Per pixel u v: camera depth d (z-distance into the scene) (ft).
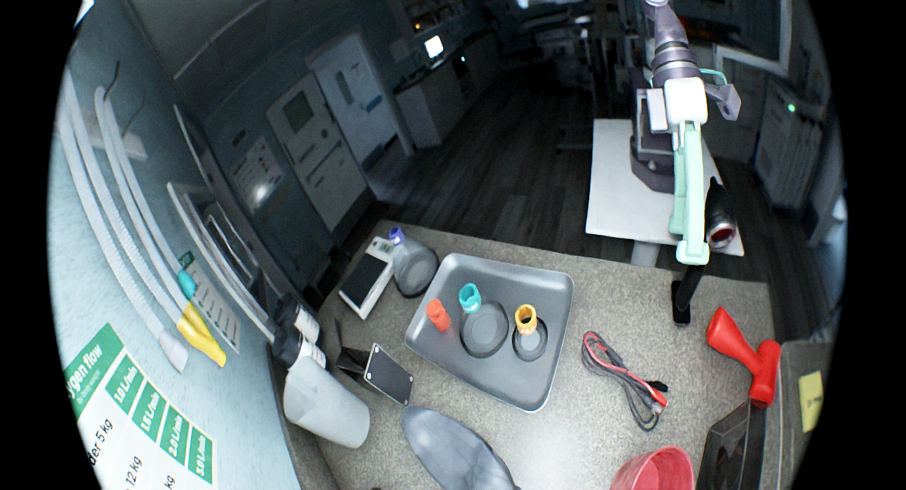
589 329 0.978
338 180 8.695
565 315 1.086
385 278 1.927
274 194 7.302
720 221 0.338
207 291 1.038
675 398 0.479
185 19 1.264
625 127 2.014
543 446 0.745
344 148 8.771
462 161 9.648
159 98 0.946
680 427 0.385
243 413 0.694
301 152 7.297
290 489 0.584
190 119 2.668
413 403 1.171
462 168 9.262
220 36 2.826
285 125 6.628
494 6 17.025
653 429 0.482
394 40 11.160
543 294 1.246
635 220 1.344
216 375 0.654
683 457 0.221
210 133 4.671
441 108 11.691
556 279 1.226
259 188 6.710
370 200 10.002
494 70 15.828
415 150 13.174
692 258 0.341
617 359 0.761
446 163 10.216
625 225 1.378
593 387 0.791
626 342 0.812
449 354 1.287
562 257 1.339
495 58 15.906
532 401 0.905
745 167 2.021
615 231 1.406
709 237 0.398
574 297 1.137
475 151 9.704
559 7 13.784
